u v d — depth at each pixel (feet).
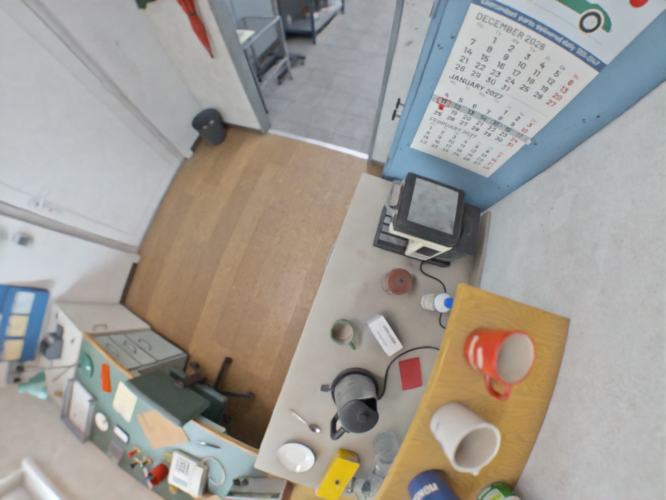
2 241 1.826
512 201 2.370
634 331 0.653
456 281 2.754
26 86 1.622
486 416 0.988
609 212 1.013
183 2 2.383
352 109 7.065
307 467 2.061
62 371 2.542
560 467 0.667
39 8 1.254
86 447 2.064
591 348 0.884
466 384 1.048
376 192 3.047
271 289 5.559
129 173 4.658
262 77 7.533
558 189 1.604
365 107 7.101
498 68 1.192
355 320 2.625
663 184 0.631
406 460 0.929
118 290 4.996
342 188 6.288
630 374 0.587
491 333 0.948
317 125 6.860
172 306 5.342
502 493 0.736
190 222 5.977
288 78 7.493
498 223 2.576
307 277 5.656
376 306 2.670
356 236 2.887
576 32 0.697
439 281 2.734
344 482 1.869
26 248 2.287
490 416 0.987
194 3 2.661
